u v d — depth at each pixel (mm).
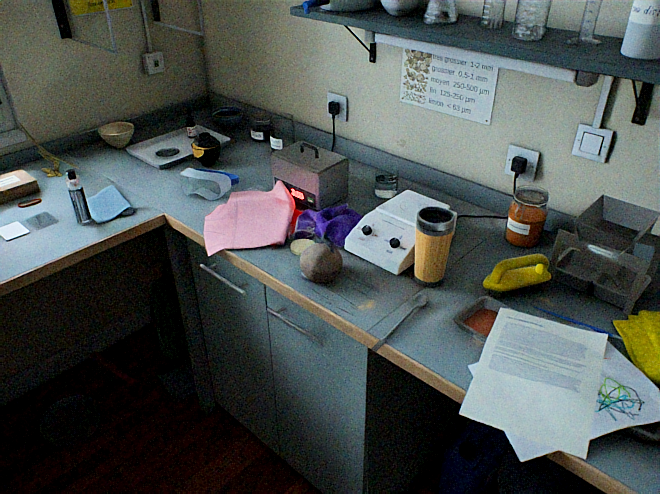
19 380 2164
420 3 1488
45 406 2150
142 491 1846
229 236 1459
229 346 1750
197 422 2081
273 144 1894
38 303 2115
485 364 1063
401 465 1693
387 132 1751
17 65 1758
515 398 1000
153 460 1945
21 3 1703
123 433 2042
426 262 1245
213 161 1822
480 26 1296
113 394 2198
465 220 1537
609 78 1233
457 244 1436
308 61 1860
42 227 1523
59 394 2200
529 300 1243
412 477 1816
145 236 2362
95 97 1980
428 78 1564
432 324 1178
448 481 1747
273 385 1651
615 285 1281
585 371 1026
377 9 1477
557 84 1328
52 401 2170
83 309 2272
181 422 2081
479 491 1744
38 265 1372
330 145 1931
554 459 933
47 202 1643
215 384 1964
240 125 2151
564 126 1358
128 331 2470
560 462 926
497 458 1757
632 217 1229
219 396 1985
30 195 1681
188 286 1790
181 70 2193
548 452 914
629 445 923
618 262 1165
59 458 1955
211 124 2162
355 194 1670
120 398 2180
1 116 1800
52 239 1472
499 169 1531
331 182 1558
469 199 1621
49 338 2206
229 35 2086
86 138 1996
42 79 1828
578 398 972
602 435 940
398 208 1405
